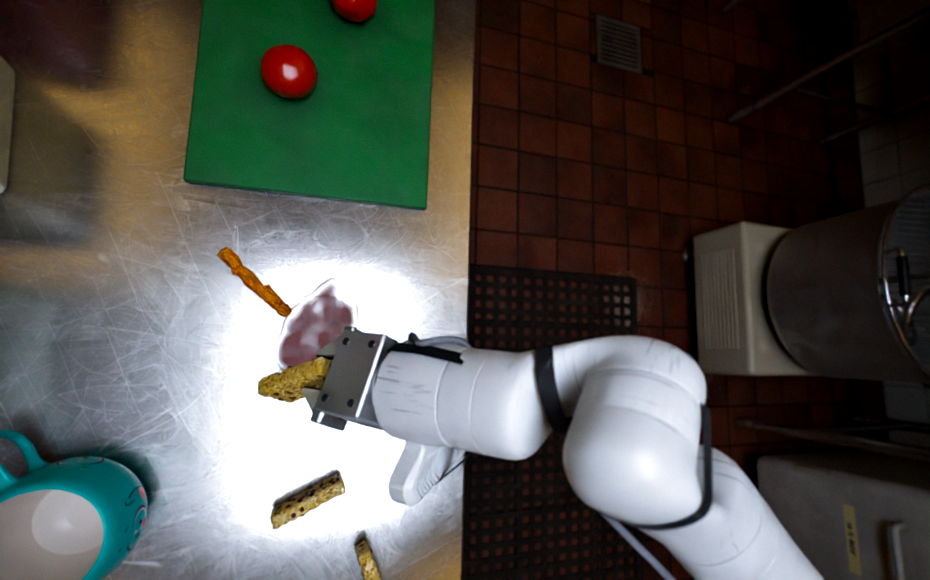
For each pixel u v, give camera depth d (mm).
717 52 2249
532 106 1854
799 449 2104
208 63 608
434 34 738
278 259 619
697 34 2219
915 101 2038
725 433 1974
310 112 644
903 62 2167
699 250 1876
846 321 1376
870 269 1309
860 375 1484
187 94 607
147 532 535
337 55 668
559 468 1692
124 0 597
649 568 1770
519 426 293
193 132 592
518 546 1605
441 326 682
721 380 2002
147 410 549
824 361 1516
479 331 1661
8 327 517
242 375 587
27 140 544
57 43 567
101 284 550
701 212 2083
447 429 312
